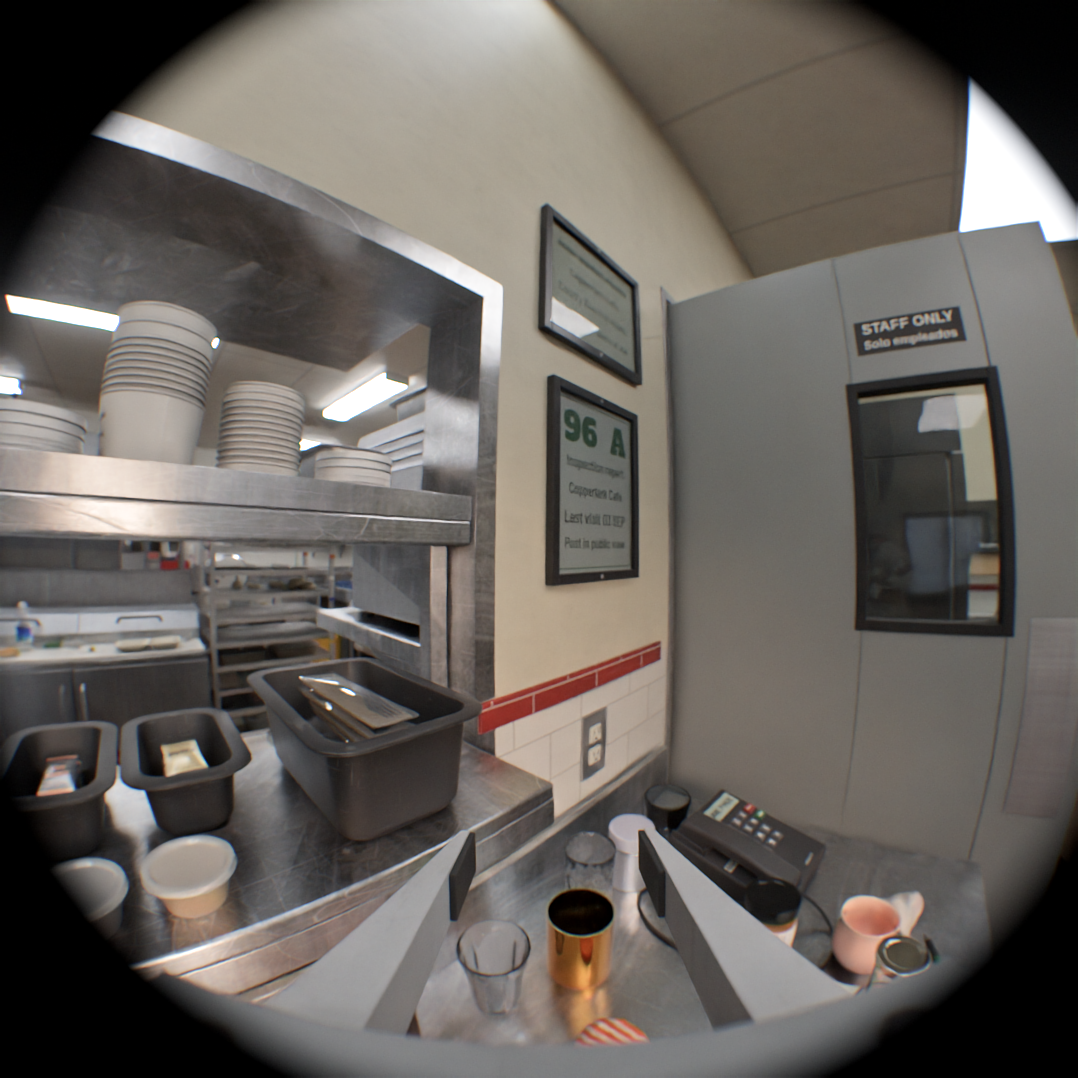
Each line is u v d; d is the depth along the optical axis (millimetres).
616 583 756
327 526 381
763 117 962
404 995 59
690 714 903
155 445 297
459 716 353
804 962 55
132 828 247
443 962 396
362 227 393
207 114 257
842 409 731
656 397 902
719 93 905
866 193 1175
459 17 473
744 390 856
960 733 568
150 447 293
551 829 568
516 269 577
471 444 526
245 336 599
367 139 388
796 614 775
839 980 333
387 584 762
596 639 705
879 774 648
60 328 1696
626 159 867
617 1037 301
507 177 563
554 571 603
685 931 80
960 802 548
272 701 351
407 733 312
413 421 727
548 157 640
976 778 538
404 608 720
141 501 262
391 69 399
